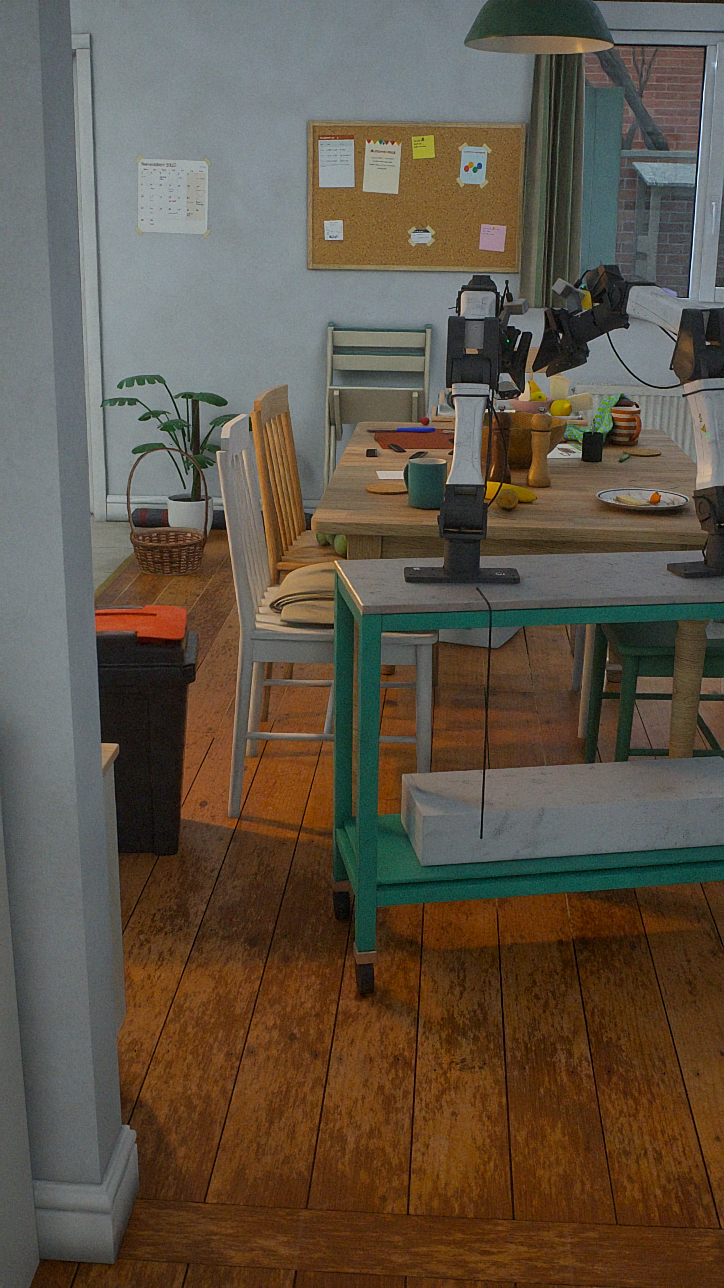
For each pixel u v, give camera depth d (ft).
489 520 8.978
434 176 18.392
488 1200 6.278
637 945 8.543
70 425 4.972
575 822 8.066
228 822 10.207
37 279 4.650
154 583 16.774
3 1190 5.313
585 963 8.330
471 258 18.683
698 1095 7.061
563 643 14.641
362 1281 5.776
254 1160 6.529
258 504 10.813
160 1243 5.974
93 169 18.627
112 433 19.767
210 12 17.973
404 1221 6.136
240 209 18.715
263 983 8.063
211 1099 6.983
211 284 19.044
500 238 18.577
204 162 18.555
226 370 19.390
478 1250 5.964
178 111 18.378
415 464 9.209
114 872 6.842
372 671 7.358
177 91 18.301
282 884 9.270
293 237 18.783
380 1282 5.772
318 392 19.401
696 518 9.144
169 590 16.473
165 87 18.295
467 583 7.701
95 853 5.539
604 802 8.090
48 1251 5.830
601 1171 6.479
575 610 7.463
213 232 18.830
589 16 9.629
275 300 19.055
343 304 19.012
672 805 8.147
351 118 18.267
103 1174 5.811
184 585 16.704
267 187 18.605
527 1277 5.807
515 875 7.992
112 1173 5.860
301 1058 7.343
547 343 8.904
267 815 10.339
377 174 18.431
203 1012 7.757
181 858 9.623
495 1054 7.403
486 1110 6.929
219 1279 5.772
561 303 18.434
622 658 9.886
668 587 7.682
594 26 9.635
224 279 19.013
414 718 12.386
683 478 10.568
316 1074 7.206
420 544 9.225
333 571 10.559
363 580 7.731
